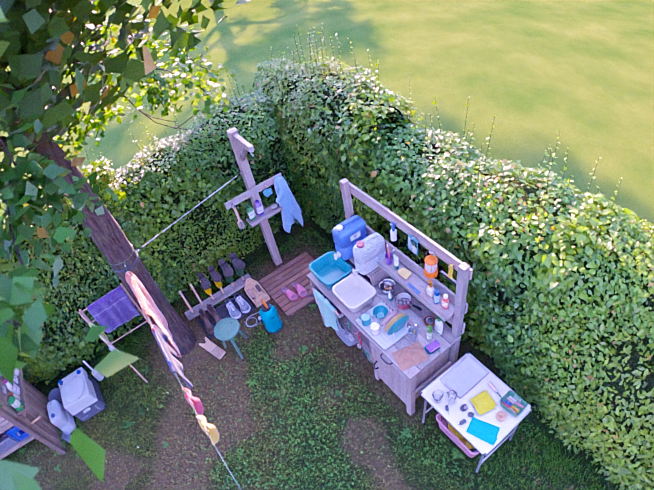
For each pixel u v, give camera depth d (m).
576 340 2.718
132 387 4.534
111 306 4.387
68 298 4.329
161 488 3.653
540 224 2.680
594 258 2.394
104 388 4.569
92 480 3.734
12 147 1.195
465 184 3.074
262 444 3.908
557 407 3.003
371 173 3.919
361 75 4.209
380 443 3.756
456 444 3.619
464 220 3.139
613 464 2.578
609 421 2.551
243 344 4.780
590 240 2.442
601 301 2.387
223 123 4.597
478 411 3.113
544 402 3.176
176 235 4.802
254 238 5.576
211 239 5.145
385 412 3.970
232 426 4.081
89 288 4.428
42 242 3.793
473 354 4.244
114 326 4.555
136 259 3.863
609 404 2.652
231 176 4.787
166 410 4.290
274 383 4.375
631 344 2.425
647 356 2.245
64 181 1.400
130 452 3.958
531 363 3.515
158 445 3.990
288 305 5.030
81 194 1.623
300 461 3.739
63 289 4.193
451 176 3.273
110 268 4.588
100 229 3.421
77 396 4.060
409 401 3.682
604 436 2.570
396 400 4.040
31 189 1.294
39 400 4.134
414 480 3.452
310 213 6.188
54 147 2.809
